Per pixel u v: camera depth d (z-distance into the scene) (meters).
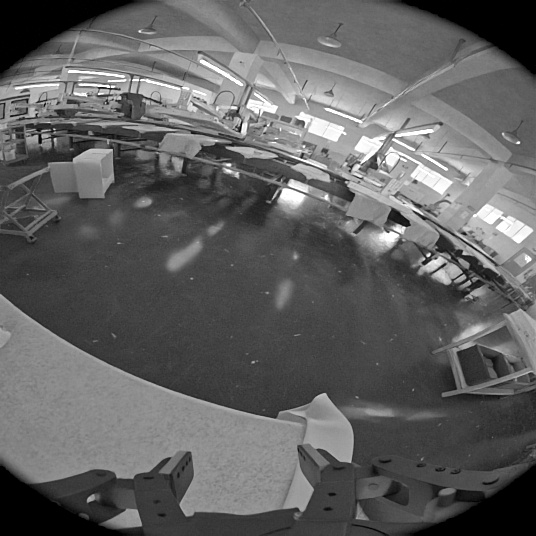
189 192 2.513
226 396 0.860
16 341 0.199
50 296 0.894
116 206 1.774
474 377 1.050
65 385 0.195
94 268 1.162
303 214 3.134
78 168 1.417
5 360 0.167
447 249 2.747
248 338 1.167
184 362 0.932
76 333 0.821
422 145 7.773
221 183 3.163
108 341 0.866
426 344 1.610
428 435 0.858
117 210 1.728
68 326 0.827
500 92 1.074
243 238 2.012
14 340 0.198
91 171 1.509
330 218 3.434
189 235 1.773
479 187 3.881
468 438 0.825
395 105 3.545
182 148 1.916
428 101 2.802
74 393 0.193
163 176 2.732
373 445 0.781
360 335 1.462
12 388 0.143
